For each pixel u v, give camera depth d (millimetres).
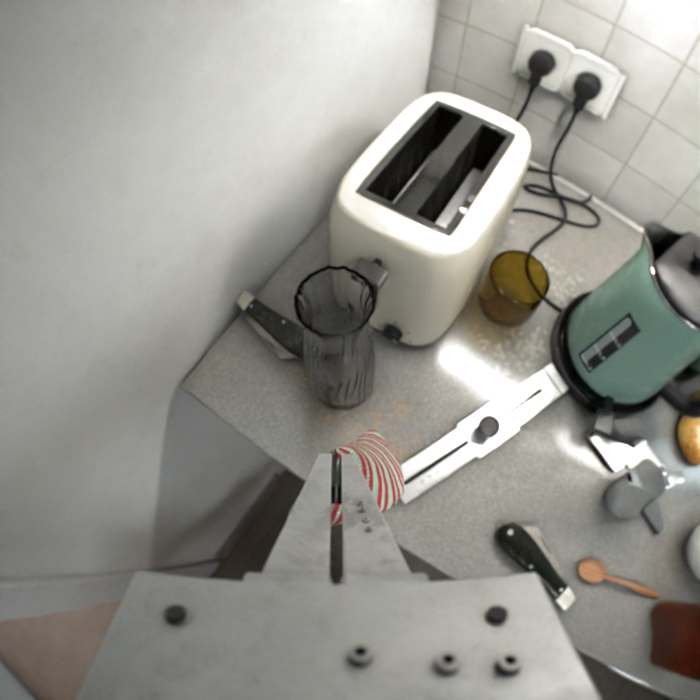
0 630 1130
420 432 551
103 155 291
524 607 114
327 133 552
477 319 607
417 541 505
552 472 535
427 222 430
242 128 412
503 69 597
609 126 567
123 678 82
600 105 540
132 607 106
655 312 403
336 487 238
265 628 106
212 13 287
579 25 465
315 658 97
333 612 113
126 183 328
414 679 92
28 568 444
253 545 1320
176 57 290
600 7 425
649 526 508
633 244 667
